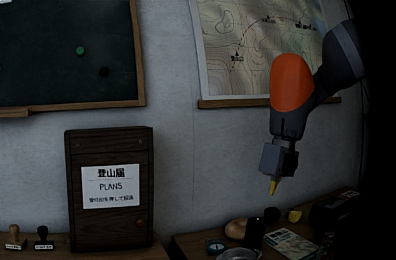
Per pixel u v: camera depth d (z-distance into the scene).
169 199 0.732
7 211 0.754
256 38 0.708
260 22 0.706
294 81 0.437
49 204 0.748
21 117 0.750
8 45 0.736
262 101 0.702
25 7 0.733
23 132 0.750
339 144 0.691
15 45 0.735
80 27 0.726
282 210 0.710
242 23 0.710
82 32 0.726
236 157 0.720
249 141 0.717
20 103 0.735
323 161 0.698
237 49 0.712
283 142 0.471
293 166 0.452
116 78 0.723
